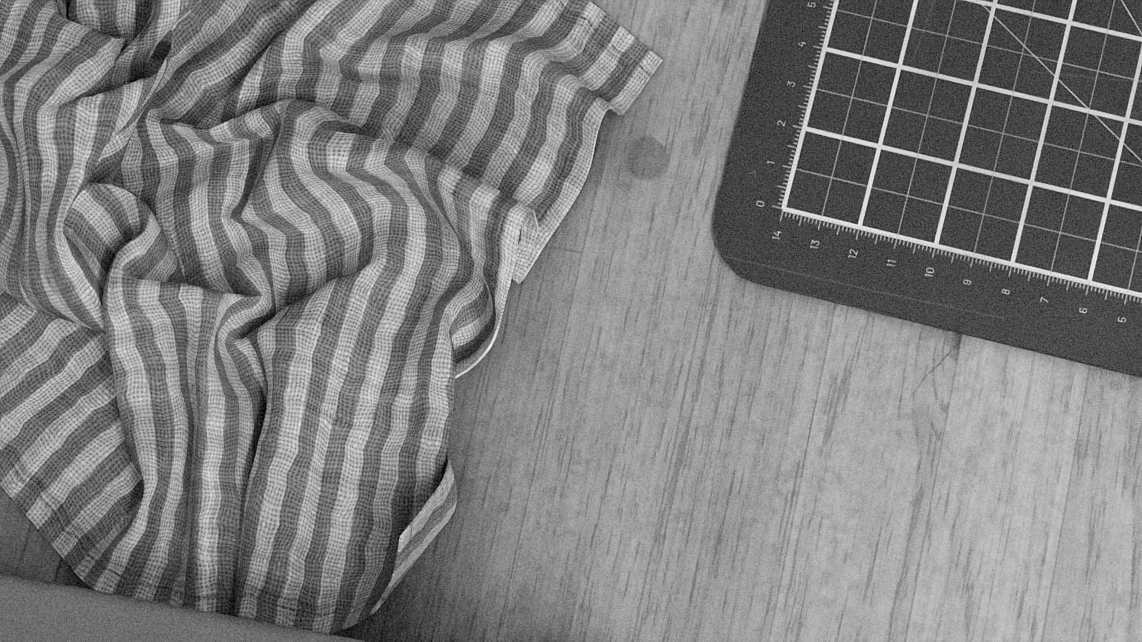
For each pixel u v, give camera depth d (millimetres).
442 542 952
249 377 961
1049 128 974
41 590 903
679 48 991
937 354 959
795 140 978
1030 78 979
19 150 957
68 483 961
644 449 957
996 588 939
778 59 985
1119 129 973
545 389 964
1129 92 976
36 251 953
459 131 986
